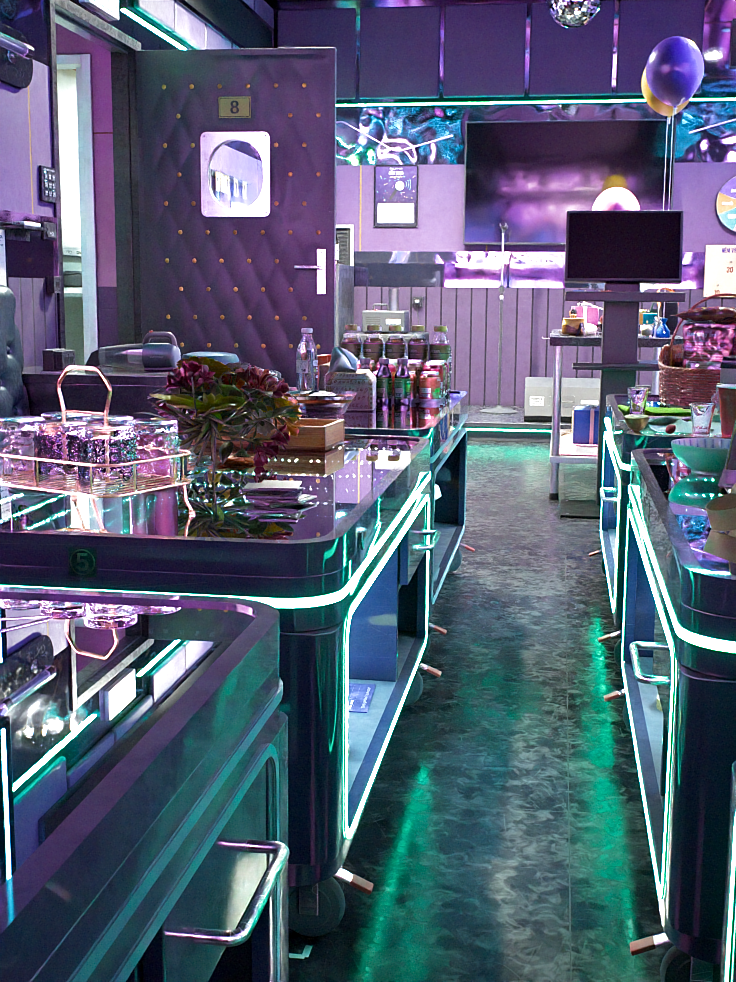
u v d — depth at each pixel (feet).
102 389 14.495
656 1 26.781
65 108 30.103
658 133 27.079
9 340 14.237
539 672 9.756
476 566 13.543
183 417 7.387
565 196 27.604
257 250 19.587
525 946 5.650
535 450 23.708
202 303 19.840
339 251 28.930
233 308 19.778
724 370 10.759
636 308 16.760
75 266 31.041
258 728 3.658
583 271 16.767
